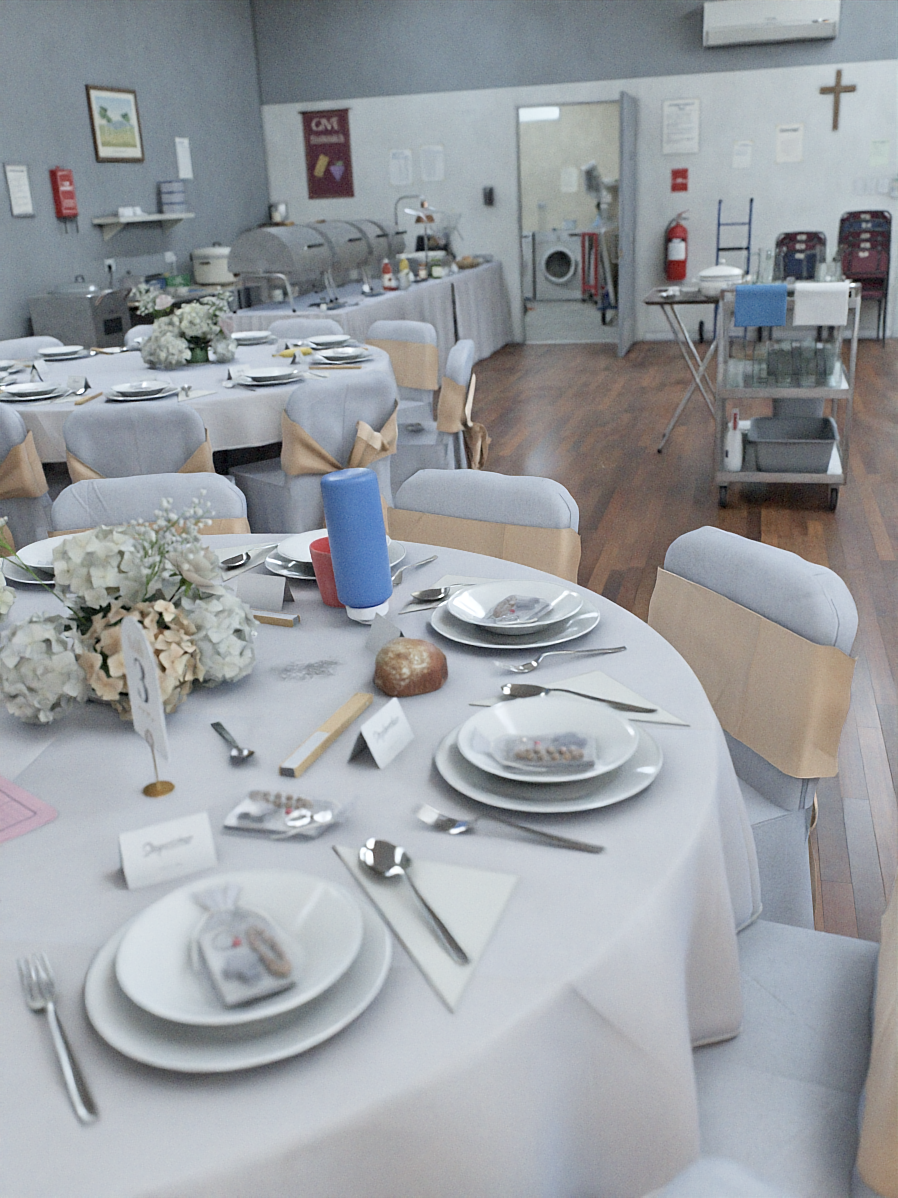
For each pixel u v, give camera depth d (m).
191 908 0.983
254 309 6.822
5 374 4.283
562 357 9.489
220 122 9.638
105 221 7.836
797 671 1.650
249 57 10.119
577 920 0.991
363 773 1.262
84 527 2.424
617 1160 1.021
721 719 1.809
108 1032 0.856
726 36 9.063
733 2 8.940
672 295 5.576
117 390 3.749
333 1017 0.865
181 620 1.424
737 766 1.787
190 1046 0.848
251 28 10.131
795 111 9.286
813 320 4.433
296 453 3.642
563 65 9.615
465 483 2.319
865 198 9.373
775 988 1.315
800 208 9.525
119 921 1.020
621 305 9.149
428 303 8.019
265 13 10.095
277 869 1.015
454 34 9.752
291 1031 0.858
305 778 1.257
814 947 1.383
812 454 4.749
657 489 5.253
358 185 10.407
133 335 5.541
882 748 2.791
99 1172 0.755
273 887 1.004
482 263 9.831
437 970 0.931
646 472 5.573
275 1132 0.781
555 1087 0.933
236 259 6.517
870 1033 1.240
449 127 10.026
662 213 9.818
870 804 2.546
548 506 2.230
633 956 0.978
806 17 8.848
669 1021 1.014
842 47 9.044
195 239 9.305
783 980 1.327
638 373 8.501
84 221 7.767
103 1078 0.837
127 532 1.447
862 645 3.406
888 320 9.649
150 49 8.494
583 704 1.316
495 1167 0.859
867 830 2.446
